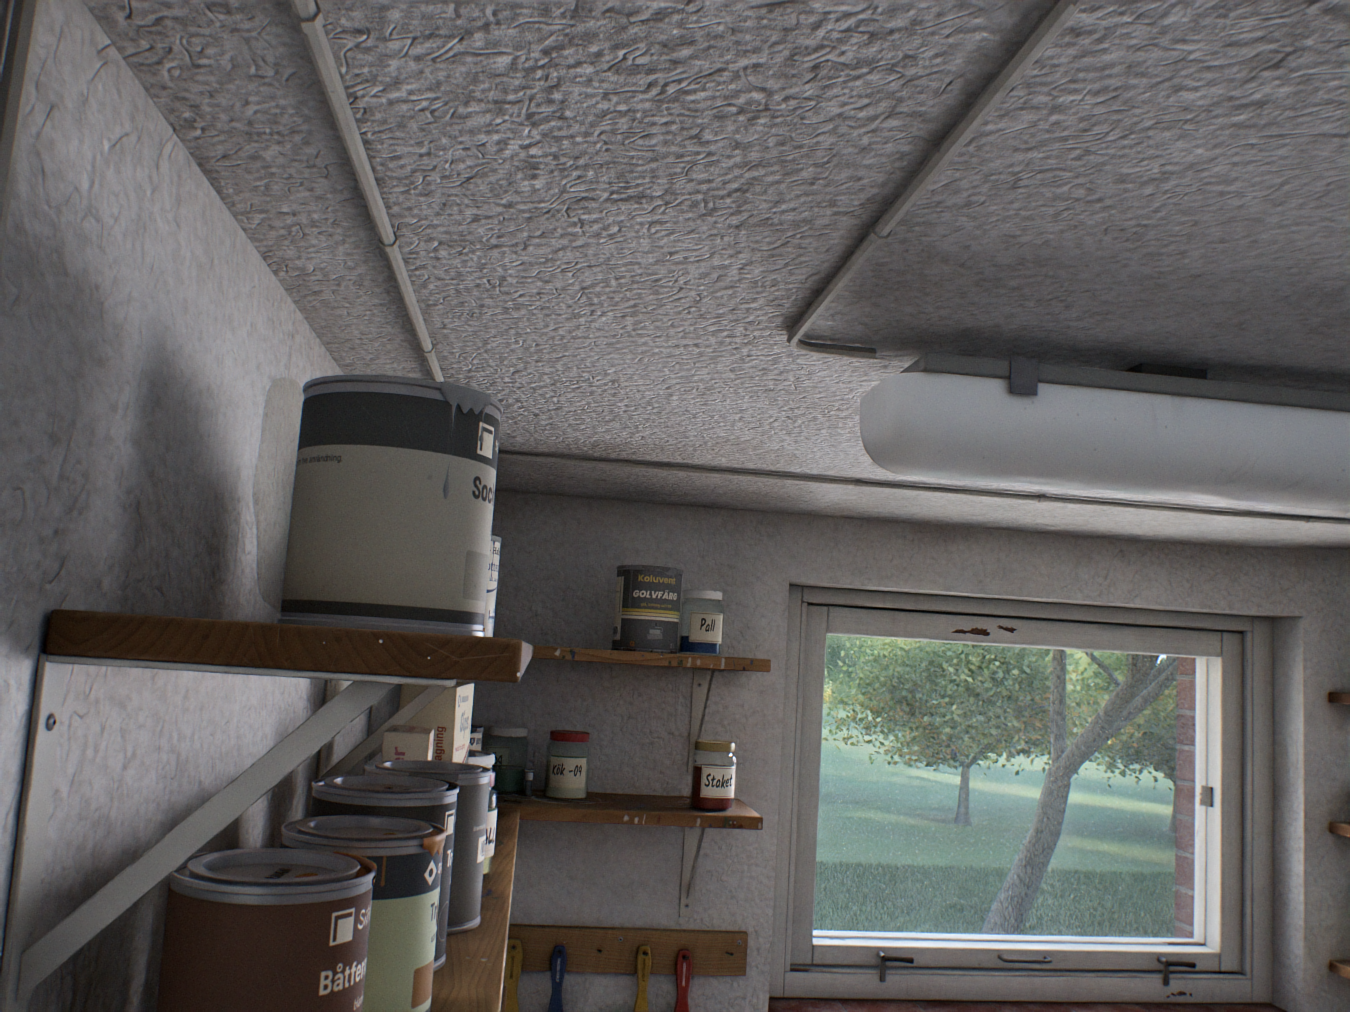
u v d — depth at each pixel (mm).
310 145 598
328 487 553
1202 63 465
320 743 497
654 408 1193
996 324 835
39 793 478
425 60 503
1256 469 888
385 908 642
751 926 1870
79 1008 548
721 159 587
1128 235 652
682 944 1832
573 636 1891
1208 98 493
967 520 1916
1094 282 733
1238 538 1947
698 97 523
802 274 754
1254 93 486
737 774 1899
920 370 856
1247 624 2147
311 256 775
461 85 524
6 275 424
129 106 528
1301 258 668
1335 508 948
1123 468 882
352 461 551
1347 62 456
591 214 672
